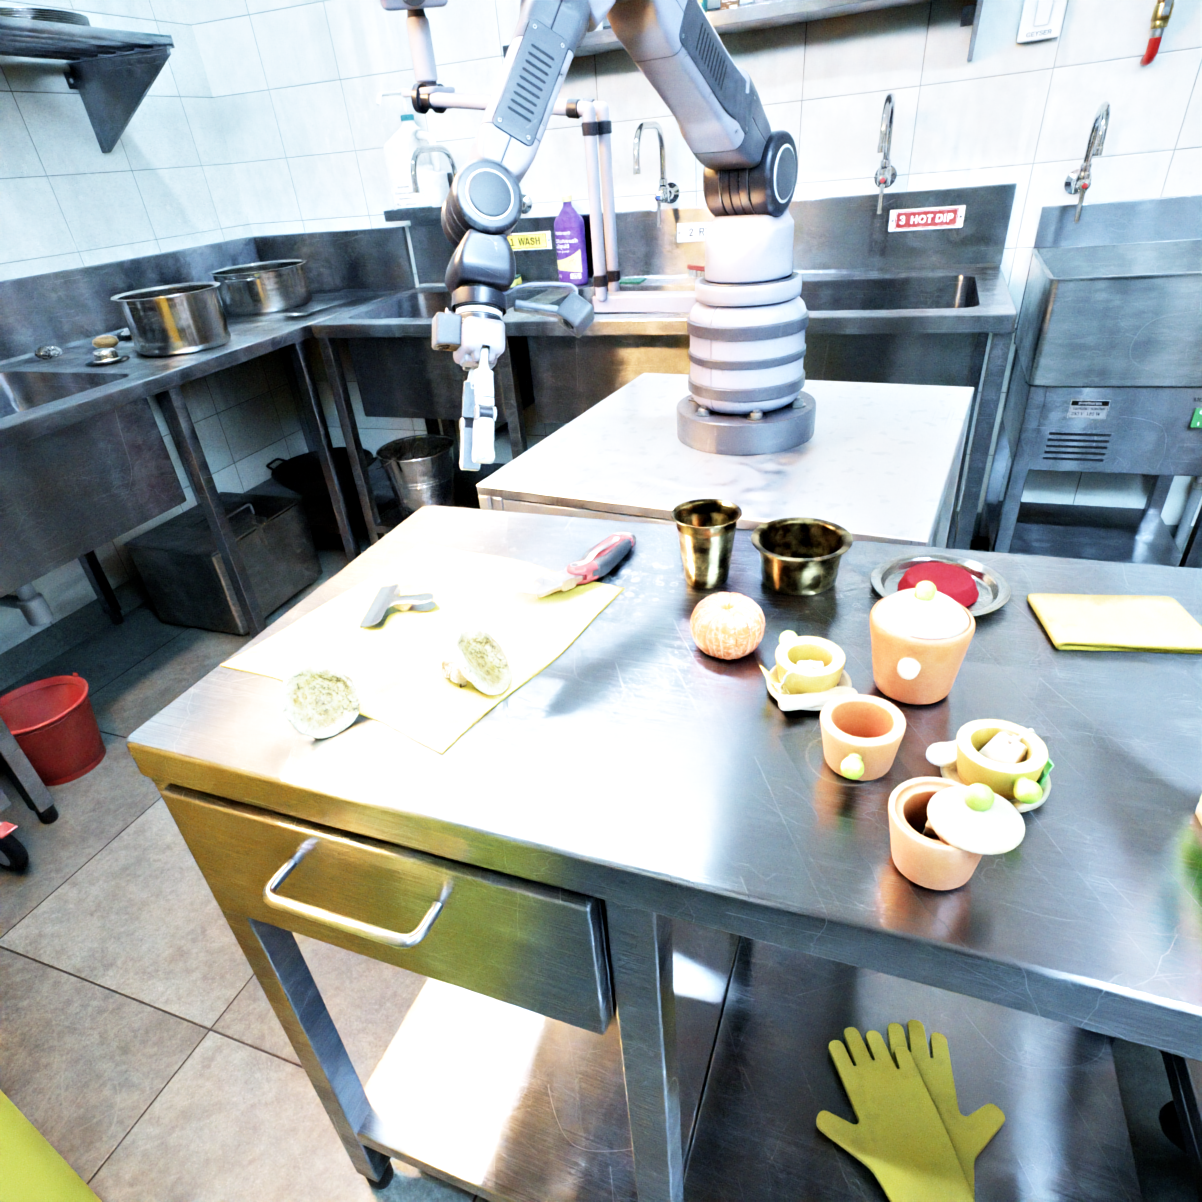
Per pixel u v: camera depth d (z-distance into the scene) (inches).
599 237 44.17
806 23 80.51
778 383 41.64
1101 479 92.73
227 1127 47.15
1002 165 80.75
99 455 73.15
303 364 93.36
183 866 65.34
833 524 30.63
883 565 30.19
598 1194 36.34
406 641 29.31
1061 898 17.55
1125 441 73.41
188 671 91.35
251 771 23.75
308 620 31.27
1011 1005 16.93
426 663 27.91
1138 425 72.36
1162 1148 42.23
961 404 46.89
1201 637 24.68
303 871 25.07
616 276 46.62
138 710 85.43
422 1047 43.03
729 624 25.50
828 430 45.03
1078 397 72.89
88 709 76.06
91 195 94.27
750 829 20.06
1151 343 68.51
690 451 44.04
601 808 21.16
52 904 63.14
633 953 21.86
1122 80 74.45
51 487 69.37
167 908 61.70
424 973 25.76
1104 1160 35.94
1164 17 69.84
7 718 76.08
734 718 23.89
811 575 29.03
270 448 125.84
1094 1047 40.07
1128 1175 35.40
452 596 31.97
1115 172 77.96
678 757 22.62
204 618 96.98
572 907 20.61
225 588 92.57
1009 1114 37.76
